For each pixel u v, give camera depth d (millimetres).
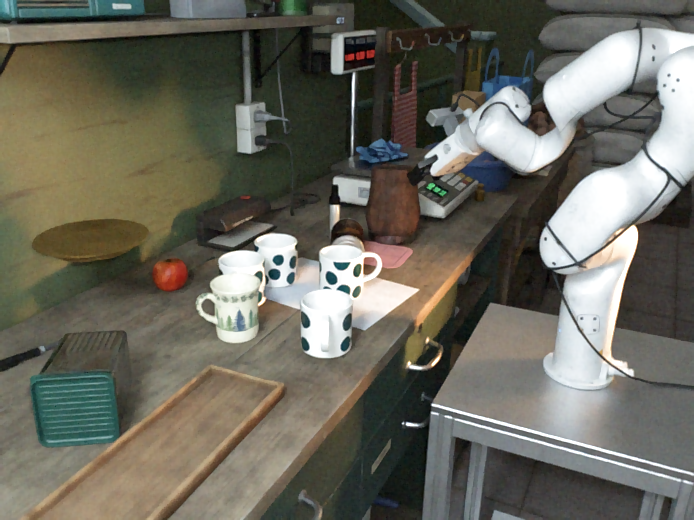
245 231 1566
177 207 1481
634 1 4017
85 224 1109
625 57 953
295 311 1204
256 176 1755
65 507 724
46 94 1115
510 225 2145
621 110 4252
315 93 1968
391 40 2160
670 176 942
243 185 1706
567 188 3385
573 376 1166
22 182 1103
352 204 1830
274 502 825
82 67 1173
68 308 1198
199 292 1276
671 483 972
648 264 3749
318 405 927
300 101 1896
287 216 1721
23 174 1102
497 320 1396
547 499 1967
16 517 720
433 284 1327
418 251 1499
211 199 1592
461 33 2843
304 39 1831
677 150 925
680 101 880
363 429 1087
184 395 926
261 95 1707
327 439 949
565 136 1110
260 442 848
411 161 1818
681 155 927
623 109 4245
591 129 4394
